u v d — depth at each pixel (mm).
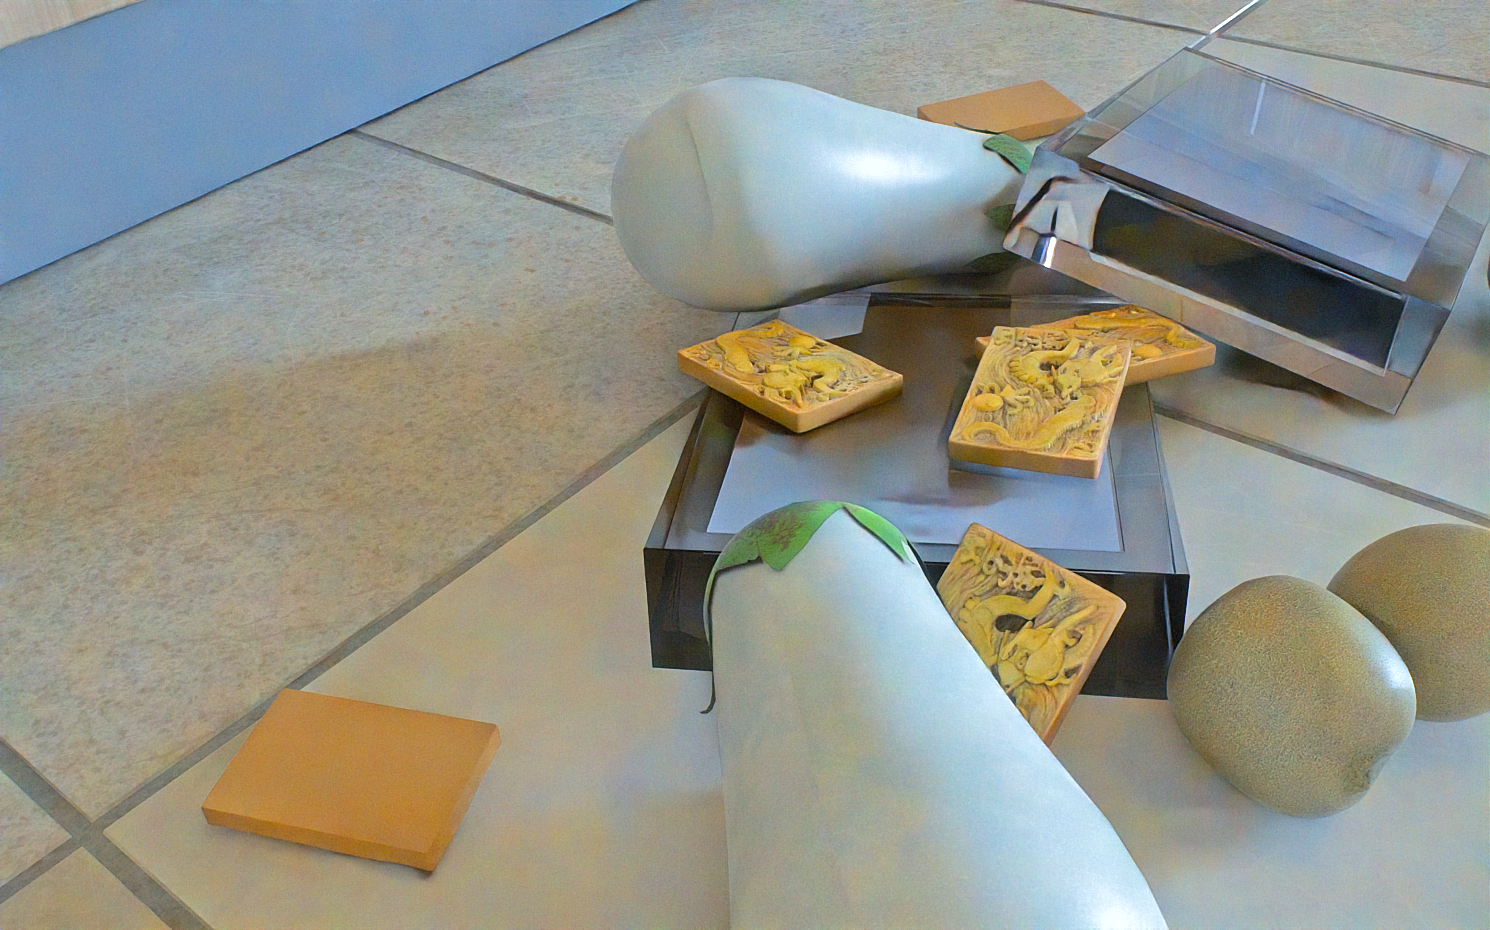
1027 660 330
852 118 473
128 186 608
